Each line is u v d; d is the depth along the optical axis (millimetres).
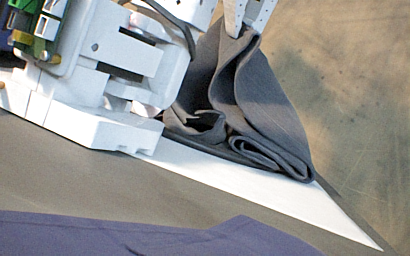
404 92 628
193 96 516
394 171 637
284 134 441
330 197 395
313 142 640
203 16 313
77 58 239
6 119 238
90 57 253
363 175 640
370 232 314
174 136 367
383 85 628
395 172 637
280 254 159
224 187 274
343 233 275
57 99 249
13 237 118
